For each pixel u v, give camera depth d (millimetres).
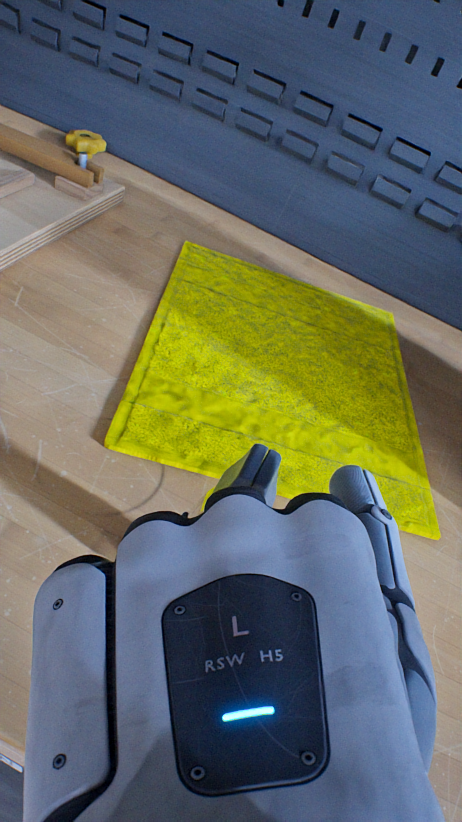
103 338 381
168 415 343
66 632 100
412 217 530
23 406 315
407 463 389
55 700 89
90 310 398
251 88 507
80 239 461
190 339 407
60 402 327
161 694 86
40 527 266
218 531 118
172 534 120
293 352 441
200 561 113
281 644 93
